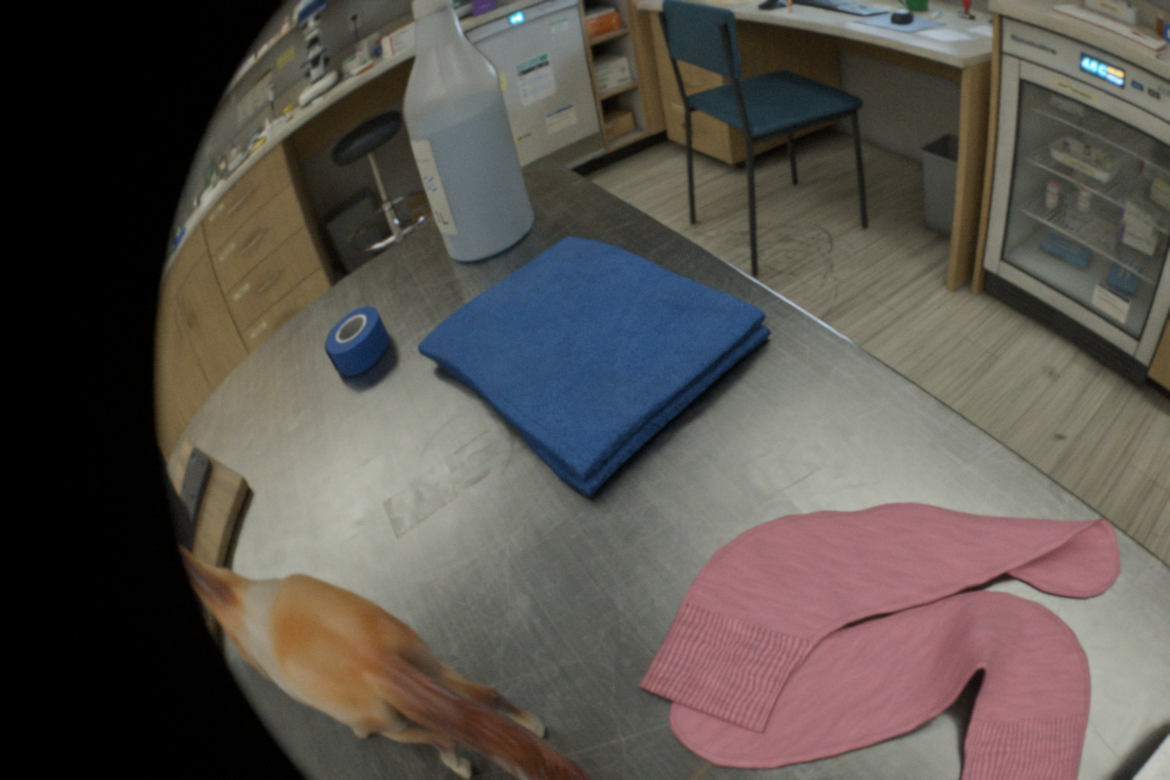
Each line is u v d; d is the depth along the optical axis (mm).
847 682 230
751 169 1704
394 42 1599
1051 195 1411
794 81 1887
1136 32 1035
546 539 293
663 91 2463
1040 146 1355
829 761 207
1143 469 1303
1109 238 1328
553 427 317
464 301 443
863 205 2012
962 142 1490
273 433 360
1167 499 1228
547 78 2137
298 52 1593
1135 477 1291
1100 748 185
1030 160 1405
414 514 306
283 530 295
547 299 395
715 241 2107
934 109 2222
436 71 370
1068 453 1372
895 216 2141
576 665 244
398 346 414
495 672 240
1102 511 1244
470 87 389
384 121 1769
